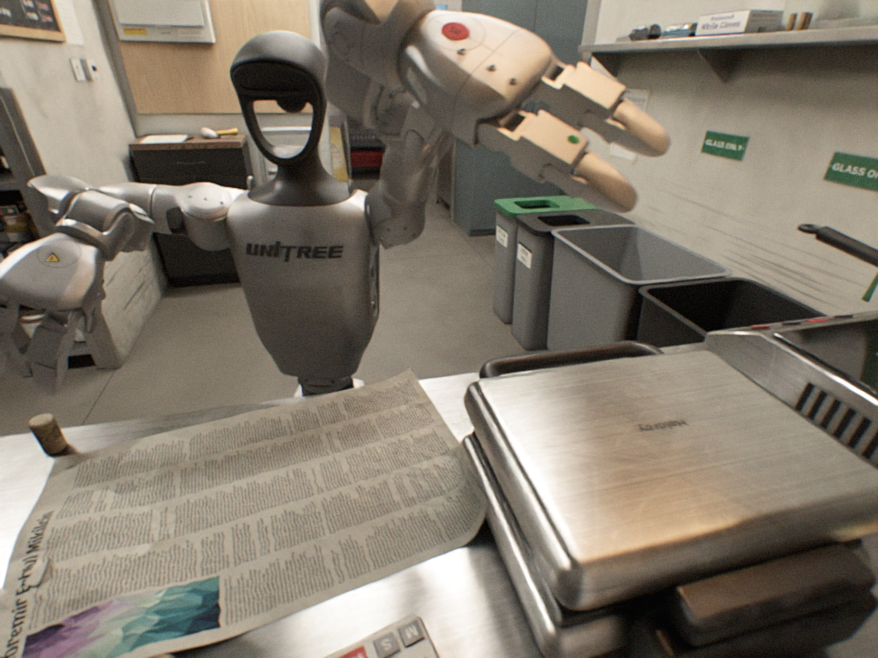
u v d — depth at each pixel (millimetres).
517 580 368
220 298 2912
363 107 341
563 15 3325
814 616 316
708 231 1805
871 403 478
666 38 1732
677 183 1932
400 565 414
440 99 279
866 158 1261
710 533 311
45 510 449
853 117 1283
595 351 557
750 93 1571
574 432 393
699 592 300
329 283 655
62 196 565
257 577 402
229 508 464
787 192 1486
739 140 1628
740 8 1571
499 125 274
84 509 449
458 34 284
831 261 1381
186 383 2138
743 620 289
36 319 2091
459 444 527
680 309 1578
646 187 2115
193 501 471
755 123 1566
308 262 640
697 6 1738
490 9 3196
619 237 2116
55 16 1973
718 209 1749
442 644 358
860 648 360
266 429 564
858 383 499
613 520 317
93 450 531
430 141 356
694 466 361
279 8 2633
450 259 3552
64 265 473
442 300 2930
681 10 1812
